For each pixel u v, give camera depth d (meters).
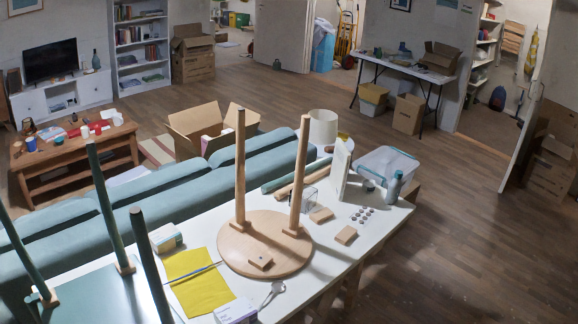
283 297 0.927
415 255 2.074
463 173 3.025
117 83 4.091
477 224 2.345
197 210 1.292
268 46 5.610
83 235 1.023
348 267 1.042
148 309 0.817
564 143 2.586
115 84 4.180
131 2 3.970
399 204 1.345
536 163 2.691
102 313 0.773
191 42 4.487
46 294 0.733
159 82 4.518
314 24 5.297
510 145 3.687
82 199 1.121
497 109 4.756
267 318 0.858
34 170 2.054
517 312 1.552
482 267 1.937
